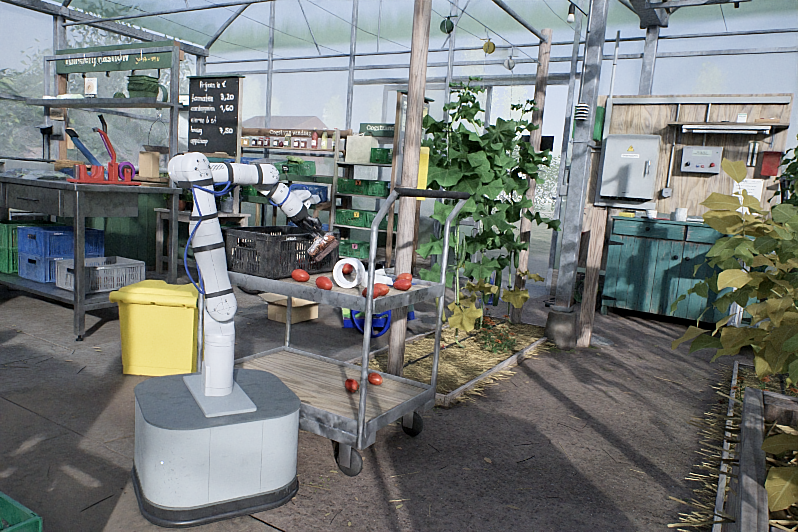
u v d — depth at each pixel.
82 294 3.301
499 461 2.229
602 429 2.618
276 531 1.688
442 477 2.073
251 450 1.728
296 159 7.131
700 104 5.127
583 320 4.040
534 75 5.988
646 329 4.765
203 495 1.676
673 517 1.925
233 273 2.203
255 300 4.750
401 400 2.236
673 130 5.253
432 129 3.145
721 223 0.801
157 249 5.561
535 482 2.087
